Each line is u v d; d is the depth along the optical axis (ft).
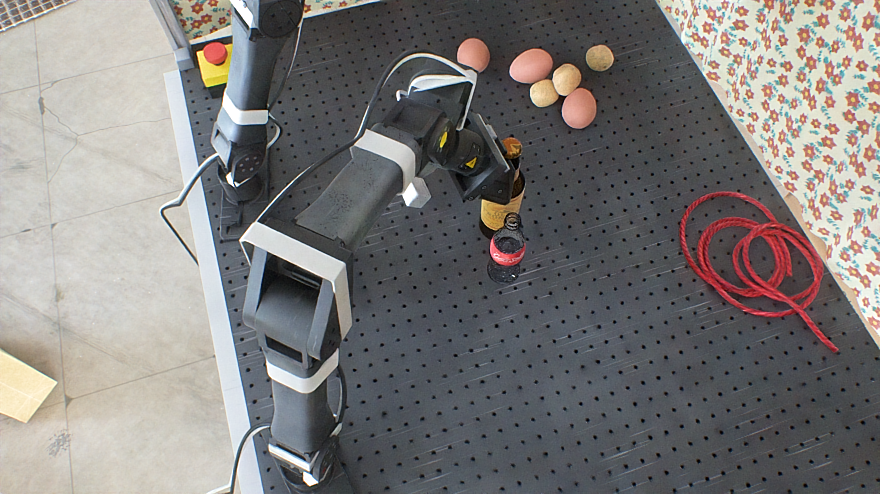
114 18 7.867
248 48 2.911
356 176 2.227
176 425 5.774
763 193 3.788
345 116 4.026
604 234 3.672
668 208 3.745
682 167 3.866
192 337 6.126
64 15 7.888
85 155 7.011
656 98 4.087
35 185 6.848
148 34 7.757
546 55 3.986
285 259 1.956
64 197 6.785
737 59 3.913
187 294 6.315
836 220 3.502
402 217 3.718
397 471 3.119
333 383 3.303
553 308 3.479
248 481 3.108
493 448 3.165
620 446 3.169
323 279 1.980
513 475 3.111
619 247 3.636
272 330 2.112
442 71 2.599
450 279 3.552
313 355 2.112
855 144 3.253
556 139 3.952
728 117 4.024
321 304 2.013
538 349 3.381
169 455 5.663
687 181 3.823
